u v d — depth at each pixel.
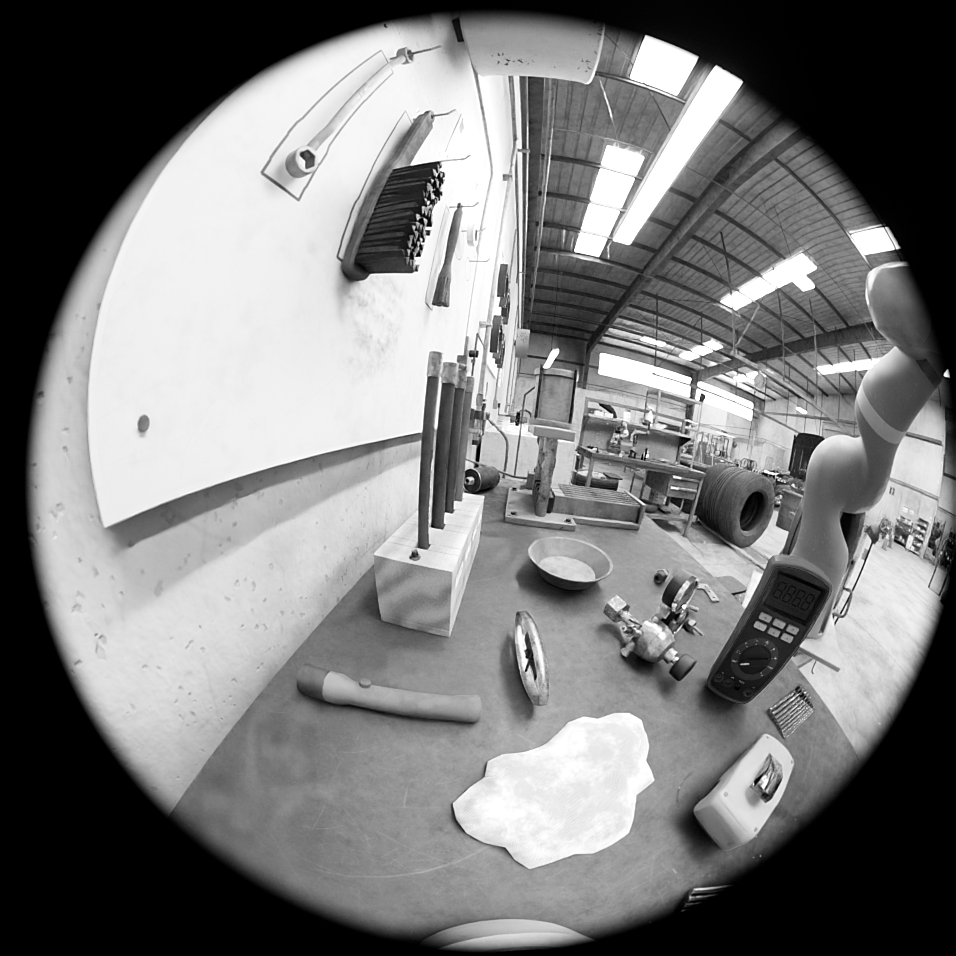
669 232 4.731
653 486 3.045
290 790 0.061
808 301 3.387
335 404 0.252
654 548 0.566
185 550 0.107
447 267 0.411
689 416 16.525
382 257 0.187
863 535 0.719
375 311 0.280
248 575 0.178
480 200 0.670
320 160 0.080
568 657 0.262
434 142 0.202
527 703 0.200
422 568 0.258
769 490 2.206
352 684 0.168
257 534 0.193
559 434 0.596
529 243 4.571
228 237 0.061
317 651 0.211
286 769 0.077
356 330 0.254
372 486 0.443
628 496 0.759
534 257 8.288
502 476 1.555
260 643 0.178
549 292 11.010
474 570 0.431
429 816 0.081
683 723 0.148
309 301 0.168
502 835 0.064
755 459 13.874
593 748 0.129
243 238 0.073
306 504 0.272
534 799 0.091
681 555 0.532
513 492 0.844
